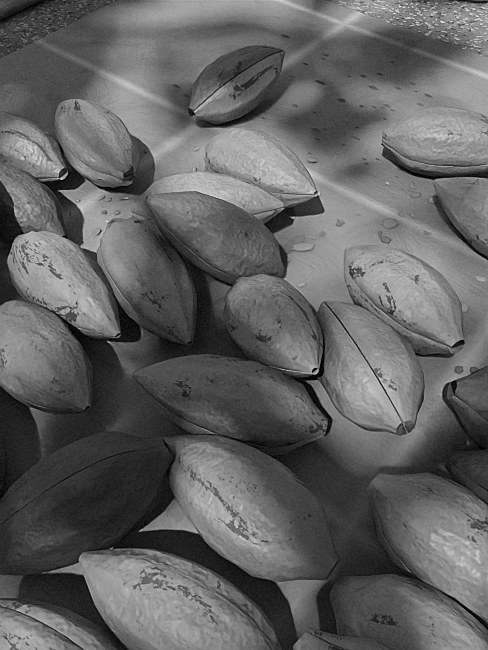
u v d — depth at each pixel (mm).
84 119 785
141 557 466
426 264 644
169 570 452
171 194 634
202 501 492
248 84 877
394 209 808
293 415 545
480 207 713
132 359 661
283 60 933
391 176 850
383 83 990
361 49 1054
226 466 499
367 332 570
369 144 895
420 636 417
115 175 775
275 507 474
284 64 1023
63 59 1033
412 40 1075
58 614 442
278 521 468
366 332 571
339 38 1077
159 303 623
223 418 540
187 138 900
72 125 785
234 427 538
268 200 716
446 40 1082
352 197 823
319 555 472
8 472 581
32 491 485
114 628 449
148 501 499
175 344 674
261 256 668
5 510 488
